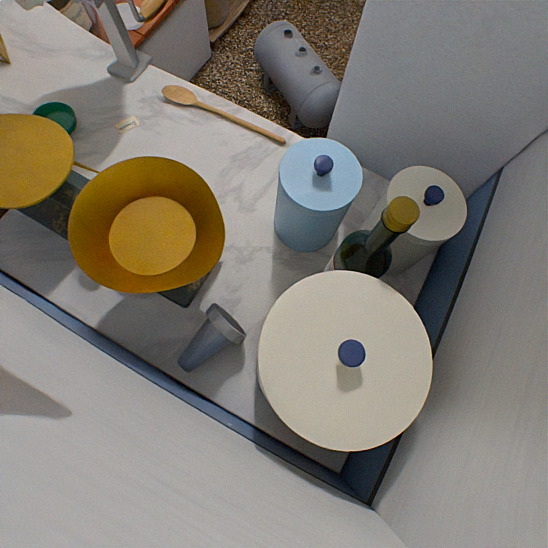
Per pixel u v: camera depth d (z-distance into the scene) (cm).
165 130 74.1
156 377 52.5
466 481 29.8
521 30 43.4
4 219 66.1
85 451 15.5
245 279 65.9
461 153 61.4
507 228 47.1
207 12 179.4
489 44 45.2
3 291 44.4
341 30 205.1
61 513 11.0
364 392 37.3
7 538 9.8
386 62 53.7
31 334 31.0
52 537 10.2
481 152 59.0
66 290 63.0
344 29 205.5
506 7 42.5
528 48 44.3
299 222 56.5
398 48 50.7
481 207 61.1
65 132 55.9
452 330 48.2
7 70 75.7
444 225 51.9
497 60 46.2
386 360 38.4
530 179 47.5
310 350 38.2
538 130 51.1
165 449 22.6
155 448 21.7
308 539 20.6
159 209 52.9
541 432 25.4
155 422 27.7
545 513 23.3
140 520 12.7
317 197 51.8
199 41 174.7
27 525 10.2
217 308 61.6
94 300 62.9
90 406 22.0
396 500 38.5
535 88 47.1
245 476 27.2
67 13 113.6
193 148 73.3
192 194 51.1
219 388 60.0
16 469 11.9
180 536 13.2
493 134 54.9
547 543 22.9
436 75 51.4
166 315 63.0
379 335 39.2
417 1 44.9
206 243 49.0
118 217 52.1
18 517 10.3
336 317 39.4
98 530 11.1
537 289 34.0
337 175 53.1
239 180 71.8
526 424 26.9
